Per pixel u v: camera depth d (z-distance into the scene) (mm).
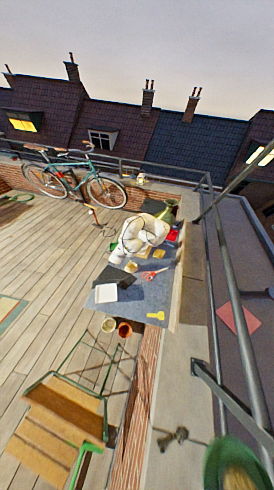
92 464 768
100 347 1132
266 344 1260
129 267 827
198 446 462
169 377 573
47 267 1600
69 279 1522
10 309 1260
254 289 1654
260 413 329
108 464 772
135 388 853
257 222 2588
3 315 1222
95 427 480
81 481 731
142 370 850
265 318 1424
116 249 622
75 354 1086
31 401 486
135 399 784
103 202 2463
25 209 2329
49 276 1525
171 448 454
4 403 887
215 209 1009
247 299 1527
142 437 554
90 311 1315
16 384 948
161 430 481
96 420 523
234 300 527
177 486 409
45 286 1443
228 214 2847
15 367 1005
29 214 2246
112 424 869
